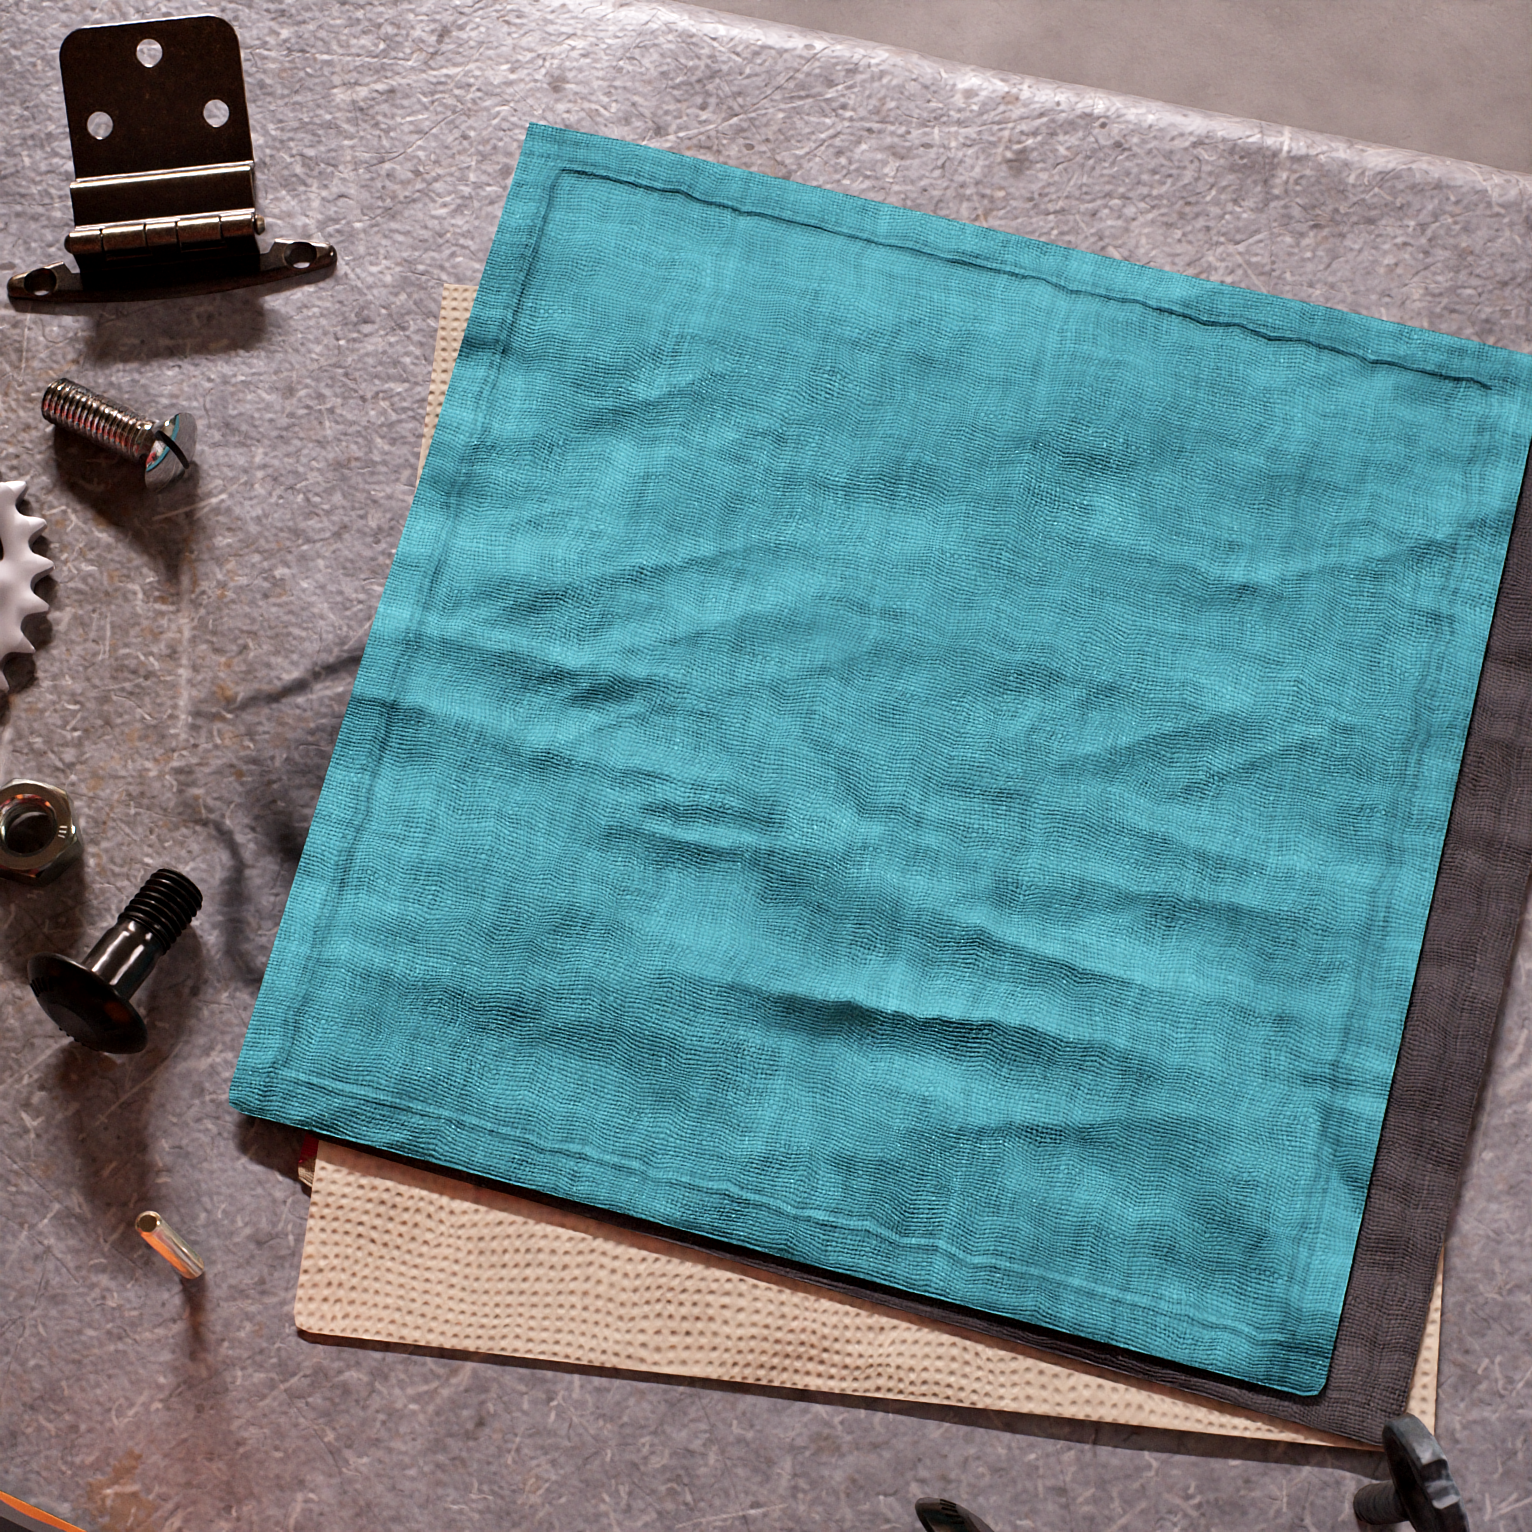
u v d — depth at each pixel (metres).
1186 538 0.723
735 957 0.698
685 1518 0.673
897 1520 0.672
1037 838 0.706
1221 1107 0.690
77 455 0.736
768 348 0.735
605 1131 0.688
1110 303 0.738
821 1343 0.680
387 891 0.702
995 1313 0.679
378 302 0.744
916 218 0.745
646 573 0.721
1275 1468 0.674
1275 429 0.729
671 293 0.739
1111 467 0.727
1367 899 0.701
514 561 0.722
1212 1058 0.693
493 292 0.742
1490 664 0.716
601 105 0.756
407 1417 0.679
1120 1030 0.694
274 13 0.763
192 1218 0.691
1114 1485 0.674
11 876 0.704
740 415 0.732
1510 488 0.725
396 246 0.748
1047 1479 0.675
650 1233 0.684
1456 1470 0.674
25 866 0.699
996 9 1.762
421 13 0.763
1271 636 0.717
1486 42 1.754
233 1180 0.693
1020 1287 0.680
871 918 0.701
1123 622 0.718
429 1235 0.687
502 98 0.757
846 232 0.744
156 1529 0.674
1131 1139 0.688
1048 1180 0.686
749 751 0.709
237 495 0.733
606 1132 0.688
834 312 0.738
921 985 0.698
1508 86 1.747
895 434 0.730
